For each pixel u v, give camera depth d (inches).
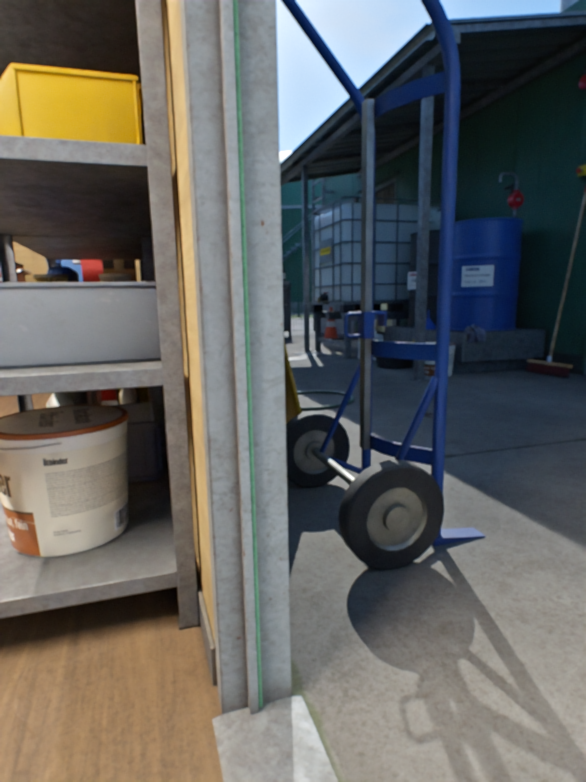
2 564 37.57
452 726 28.20
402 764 25.96
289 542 50.01
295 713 29.10
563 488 62.62
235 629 28.38
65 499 37.54
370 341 51.68
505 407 108.88
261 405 26.40
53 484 36.97
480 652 34.03
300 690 31.02
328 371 168.70
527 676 31.80
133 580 35.32
